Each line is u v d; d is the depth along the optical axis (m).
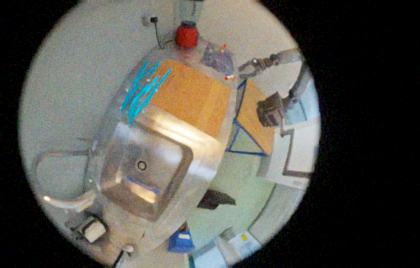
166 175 0.480
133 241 0.220
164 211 0.287
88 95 0.258
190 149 0.359
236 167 1.119
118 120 0.372
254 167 1.080
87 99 0.261
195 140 0.344
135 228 0.258
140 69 0.428
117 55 0.289
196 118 0.361
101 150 0.342
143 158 0.503
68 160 0.212
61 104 0.146
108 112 0.381
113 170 0.439
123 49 0.296
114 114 0.379
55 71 0.074
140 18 0.221
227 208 0.958
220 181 1.094
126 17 0.165
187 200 0.298
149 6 0.180
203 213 0.982
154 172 0.485
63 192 0.139
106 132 0.363
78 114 0.239
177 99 0.379
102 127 0.368
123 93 0.401
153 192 0.427
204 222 0.926
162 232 0.253
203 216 0.965
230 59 0.439
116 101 0.394
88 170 0.325
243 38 0.303
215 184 1.090
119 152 0.454
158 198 0.450
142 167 0.489
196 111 0.366
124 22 0.182
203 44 0.472
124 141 0.471
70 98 0.178
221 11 0.188
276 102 0.280
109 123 0.371
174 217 0.279
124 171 0.488
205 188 0.306
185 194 0.305
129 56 0.360
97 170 0.328
